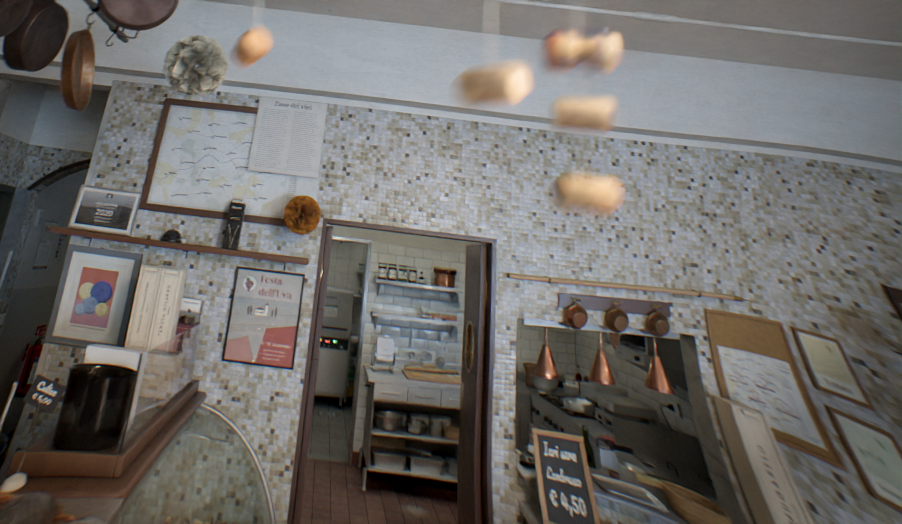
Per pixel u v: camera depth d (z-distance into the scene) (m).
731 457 2.973
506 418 3.003
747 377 3.112
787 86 3.635
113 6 2.225
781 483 2.864
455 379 5.639
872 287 3.335
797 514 2.838
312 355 3.187
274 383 3.039
